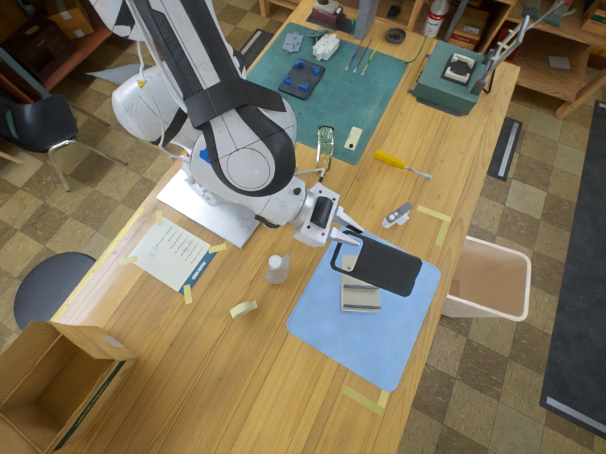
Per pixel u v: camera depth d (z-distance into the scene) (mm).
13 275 1662
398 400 644
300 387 654
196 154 395
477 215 1782
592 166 1899
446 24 2182
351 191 836
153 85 459
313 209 471
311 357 677
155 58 264
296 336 691
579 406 1405
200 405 642
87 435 623
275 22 2439
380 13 2232
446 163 869
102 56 2304
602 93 2133
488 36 1922
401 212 749
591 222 1755
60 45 1919
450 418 1394
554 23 1659
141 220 807
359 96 964
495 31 1782
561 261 1673
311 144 894
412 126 920
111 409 641
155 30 251
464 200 823
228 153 295
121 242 783
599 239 1716
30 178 1897
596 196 1820
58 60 1940
